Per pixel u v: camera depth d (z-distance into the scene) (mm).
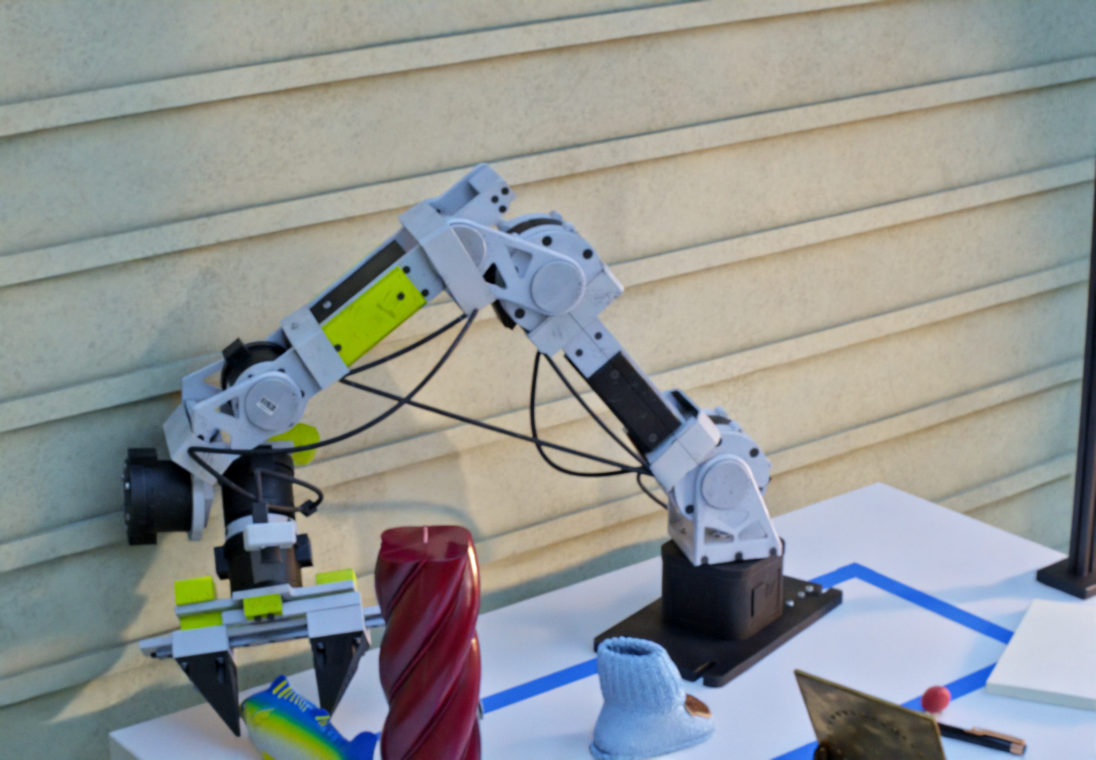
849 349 2229
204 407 1696
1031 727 1685
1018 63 2272
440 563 1541
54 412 1733
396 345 1911
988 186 2280
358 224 1858
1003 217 2316
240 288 1809
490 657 1848
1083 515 1908
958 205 2260
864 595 1935
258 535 1655
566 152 1953
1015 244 2338
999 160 2290
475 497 2002
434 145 1881
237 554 1722
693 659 1806
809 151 2129
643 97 1996
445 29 1858
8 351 1705
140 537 1750
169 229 1750
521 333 1984
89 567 1794
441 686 1567
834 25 2108
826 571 1988
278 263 1824
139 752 1705
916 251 2250
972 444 2378
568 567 2087
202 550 1852
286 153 1802
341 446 1905
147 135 1727
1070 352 2438
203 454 1703
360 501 1931
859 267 2208
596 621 1908
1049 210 2357
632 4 1963
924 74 2195
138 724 1750
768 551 1831
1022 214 2333
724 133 2052
